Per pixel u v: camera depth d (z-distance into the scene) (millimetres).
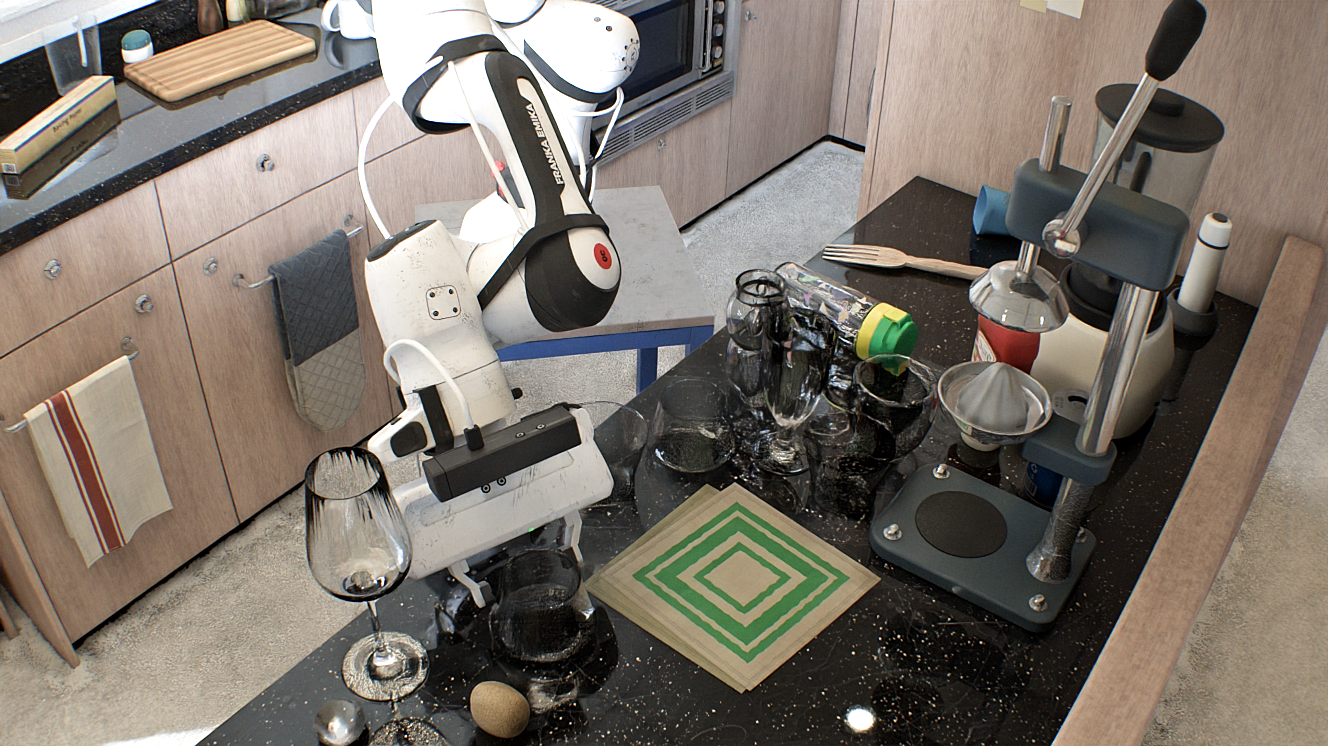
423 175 2319
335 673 936
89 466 1783
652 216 1730
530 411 2660
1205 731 1944
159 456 1998
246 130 1872
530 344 1488
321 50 2107
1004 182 1646
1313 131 1306
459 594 1018
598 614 1007
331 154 2082
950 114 1646
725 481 1155
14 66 1939
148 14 2161
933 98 1650
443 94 973
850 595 1032
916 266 1493
